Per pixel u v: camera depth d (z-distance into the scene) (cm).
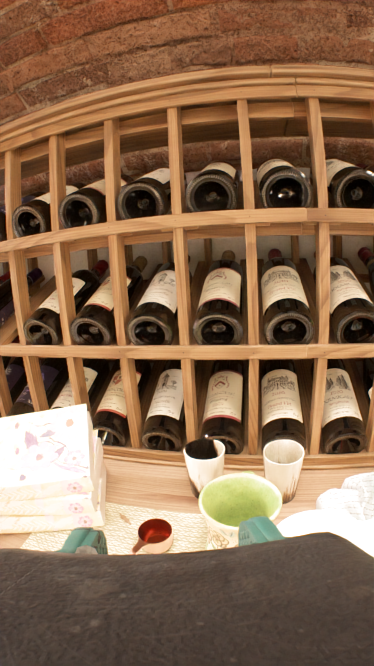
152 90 36.8
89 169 70.3
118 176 44.3
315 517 26.9
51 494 33.9
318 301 42.9
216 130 51.3
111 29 37.7
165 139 54.4
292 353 43.4
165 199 42.1
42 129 41.3
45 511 33.9
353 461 45.8
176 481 46.8
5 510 32.9
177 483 46.3
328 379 54.0
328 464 46.6
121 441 52.7
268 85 35.0
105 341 48.8
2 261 52.5
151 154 66.8
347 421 45.5
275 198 40.8
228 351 45.0
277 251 64.6
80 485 34.6
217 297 46.0
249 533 8.7
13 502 32.9
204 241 71.3
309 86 34.0
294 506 39.3
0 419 41.1
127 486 45.6
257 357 44.4
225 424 48.7
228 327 46.2
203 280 66.2
